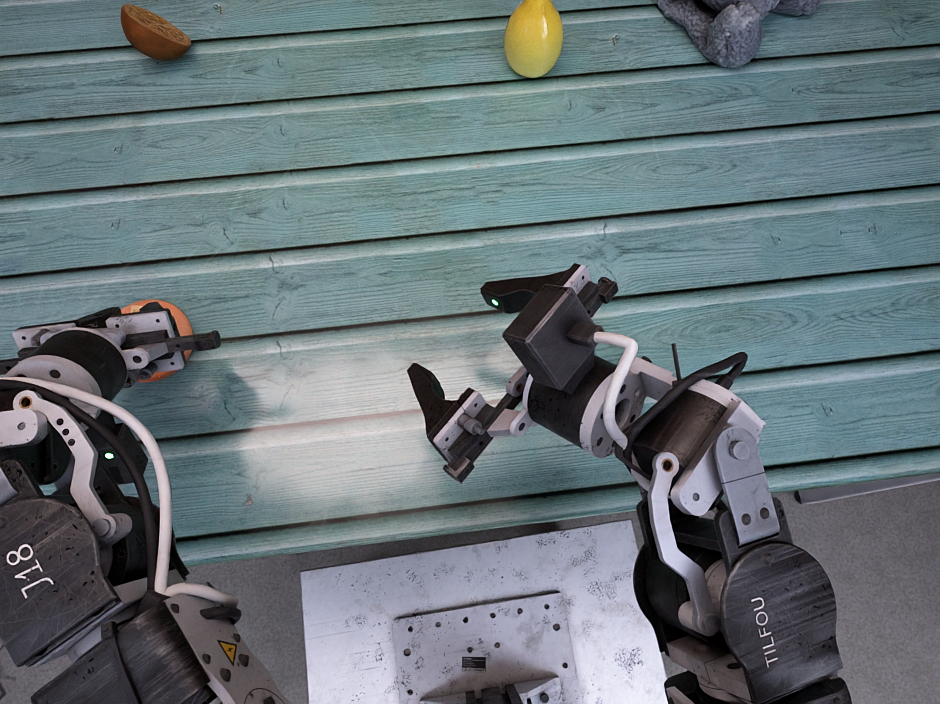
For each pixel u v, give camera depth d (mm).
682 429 337
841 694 319
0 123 648
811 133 665
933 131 669
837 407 573
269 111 659
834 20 713
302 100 664
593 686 797
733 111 671
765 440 562
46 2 698
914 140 665
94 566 307
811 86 683
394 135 653
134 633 307
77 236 610
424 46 689
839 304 605
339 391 568
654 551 384
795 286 609
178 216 619
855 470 556
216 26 692
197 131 650
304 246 612
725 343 590
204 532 528
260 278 601
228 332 583
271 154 643
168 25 665
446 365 578
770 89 681
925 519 1336
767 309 601
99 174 632
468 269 608
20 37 682
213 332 464
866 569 1302
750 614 306
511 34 628
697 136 661
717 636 342
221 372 571
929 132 668
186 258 605
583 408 372
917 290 611
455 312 594
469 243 617
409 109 664
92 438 435
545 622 809
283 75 674
